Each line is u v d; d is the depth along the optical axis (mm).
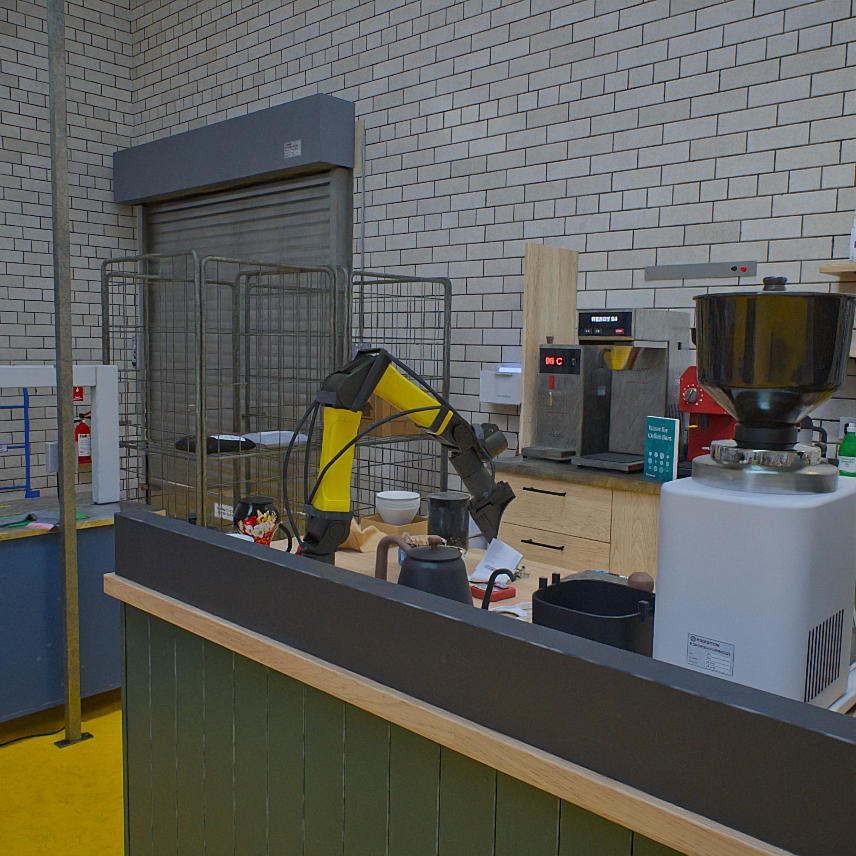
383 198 4852
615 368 3362
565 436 3671
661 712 907
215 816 1576
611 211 3859
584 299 3985
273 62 5456
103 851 2327
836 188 3203
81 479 6642
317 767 1356
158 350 6565
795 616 972
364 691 1212
